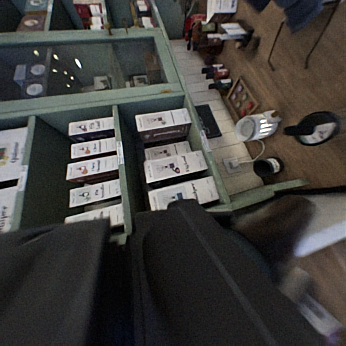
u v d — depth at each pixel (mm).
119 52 578
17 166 317
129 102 388
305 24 269
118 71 549
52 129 397
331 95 304
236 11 513
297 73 359
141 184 513
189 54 850
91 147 353
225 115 685
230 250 64
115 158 336
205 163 358
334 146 317
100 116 411
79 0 617
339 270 183
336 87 293
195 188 322
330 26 283
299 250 177
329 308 206
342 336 196
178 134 458
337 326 192
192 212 89
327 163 337
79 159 354
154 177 332
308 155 375
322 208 275
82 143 355
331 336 193
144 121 393
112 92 394
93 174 316
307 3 240
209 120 653
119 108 400
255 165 517
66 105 366
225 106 708
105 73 646
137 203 370
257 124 425
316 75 322
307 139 250
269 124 432
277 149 466
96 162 328
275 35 394
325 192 403
